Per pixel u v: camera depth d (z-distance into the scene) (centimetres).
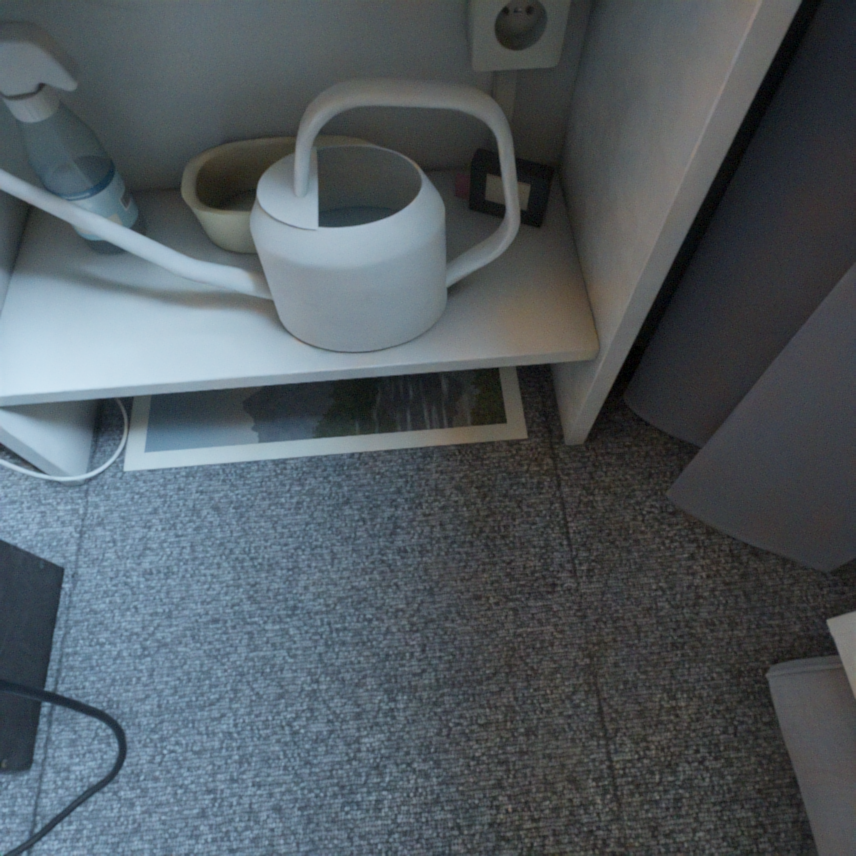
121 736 51.5
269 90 54.9
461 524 65.5
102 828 53.9
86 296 56.8
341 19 50.1
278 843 53.4
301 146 39.8
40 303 56.5
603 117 48.6
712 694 58.2
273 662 59.7
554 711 57.7
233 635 60.8
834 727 50.5
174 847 53.3
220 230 56.0
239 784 55.3
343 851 53.1
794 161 39.0
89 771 55.8
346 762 56.0
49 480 68.1
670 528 65.2
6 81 44.9
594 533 65.0
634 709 57.7
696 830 53.5
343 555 64.2
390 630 60.9
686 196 37.5
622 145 45.1
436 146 61.6
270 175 44.4
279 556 64.2
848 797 48.7
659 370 61.3
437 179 62.8
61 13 47.9
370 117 58.1
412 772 55.6
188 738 56.9
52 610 60.2
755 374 54.4
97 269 58.1
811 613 61.3
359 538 65.0
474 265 51.4
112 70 52.2
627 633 60.6
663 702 57.9
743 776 55.3
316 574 63.4
